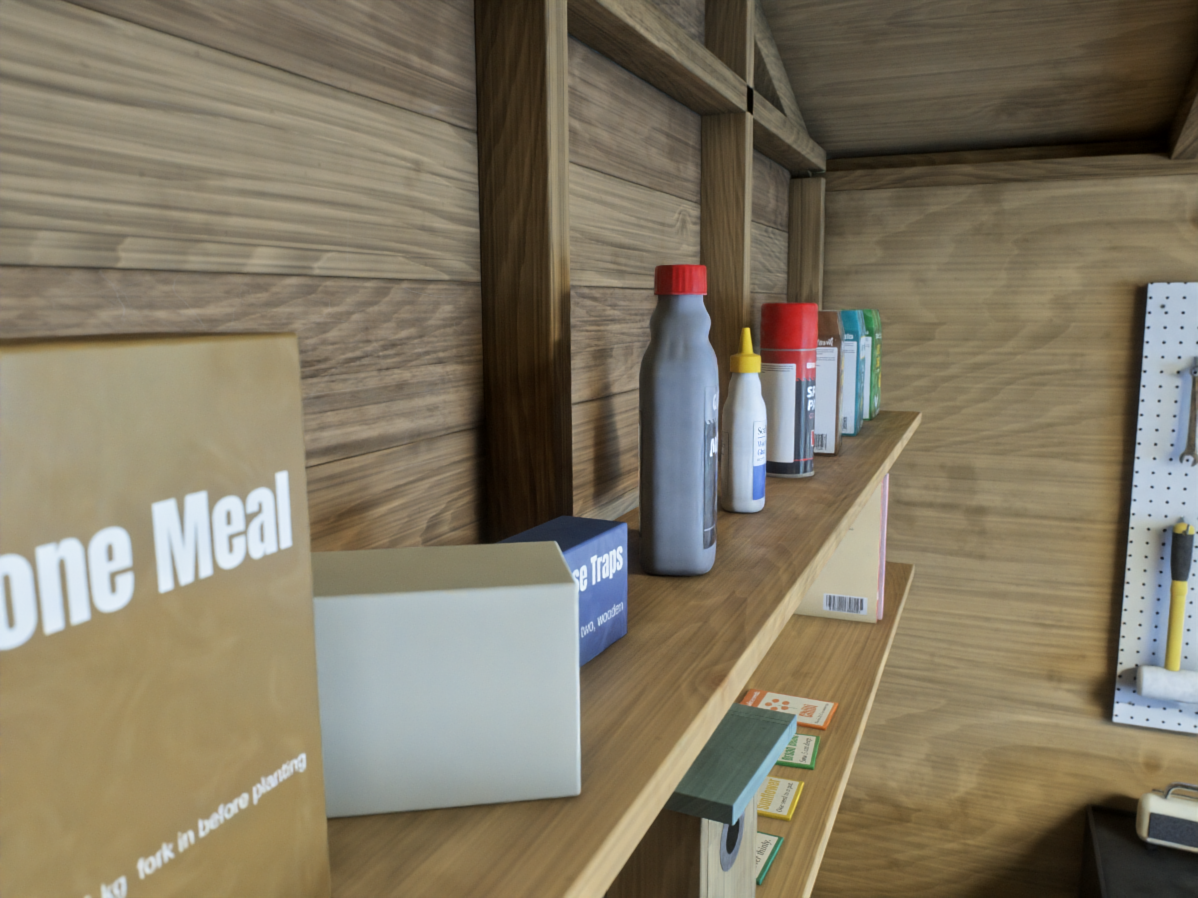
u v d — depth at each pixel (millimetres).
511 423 758
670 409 661
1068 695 1761
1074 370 1678
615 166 995
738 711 703
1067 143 1684
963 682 1834
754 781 607
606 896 637
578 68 897
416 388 675
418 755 363
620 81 995
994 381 1734
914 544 1833
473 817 364
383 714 359
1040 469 1724
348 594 352
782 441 1064
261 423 270
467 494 749
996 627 1795
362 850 342
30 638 204
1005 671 1799
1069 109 1572
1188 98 1433
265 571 275
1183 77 1442
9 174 390
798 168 1755
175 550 242
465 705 364
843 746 1036
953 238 1726
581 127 911
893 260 1773
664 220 1146
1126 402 1653
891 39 1437
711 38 1240
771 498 958
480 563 393
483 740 367
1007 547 1766
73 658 215
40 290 405
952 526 1800
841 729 1078
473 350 746
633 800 375
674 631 570
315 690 299
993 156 1726
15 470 199
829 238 1813
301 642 291
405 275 656
